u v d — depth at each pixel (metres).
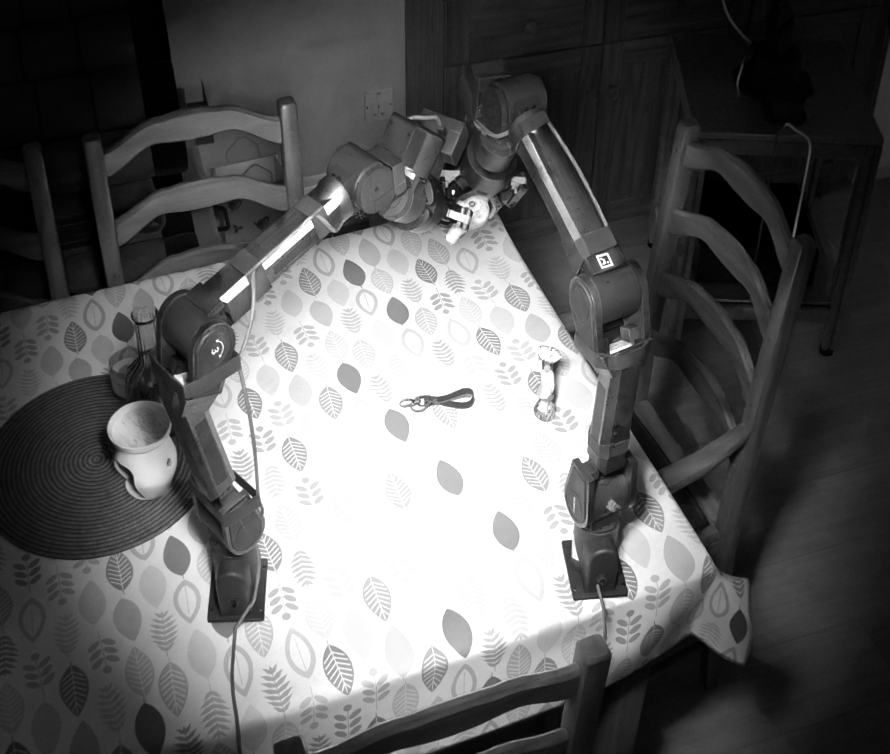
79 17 2.386
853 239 3.161
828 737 2.512
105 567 1.757
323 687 1.622
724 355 3.370
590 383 2.059
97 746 1.545
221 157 3.602
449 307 2.198
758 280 2.109
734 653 1.886
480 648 1.682
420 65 3.438
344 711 1.644
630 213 3.674
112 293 2.203
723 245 2.189
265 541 1.800
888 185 4.001
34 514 1.819
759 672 2.627
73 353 2.088
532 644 1.719
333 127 3.669
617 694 1.963
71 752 1.537
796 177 3.808
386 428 1.975
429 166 1.597
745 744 2.499
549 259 3.664
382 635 1.682
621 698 1.974
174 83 2.403
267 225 3.532
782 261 2.021
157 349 1.490
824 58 3.277
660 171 3.555
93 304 2.180
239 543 1.633
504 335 2.145
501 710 1.361
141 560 1.769
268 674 1.632
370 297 2.213
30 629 1.675
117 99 2.370
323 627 1.691
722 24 3.400
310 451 1.934
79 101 2.354
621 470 1.694
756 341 3.415
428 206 1.658
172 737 1.561
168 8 3.298
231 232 3.497
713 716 2.546
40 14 2.356
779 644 2.680
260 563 1.700
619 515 1.851
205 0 3.320
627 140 3.525
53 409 1.982
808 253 1.965
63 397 2.003
